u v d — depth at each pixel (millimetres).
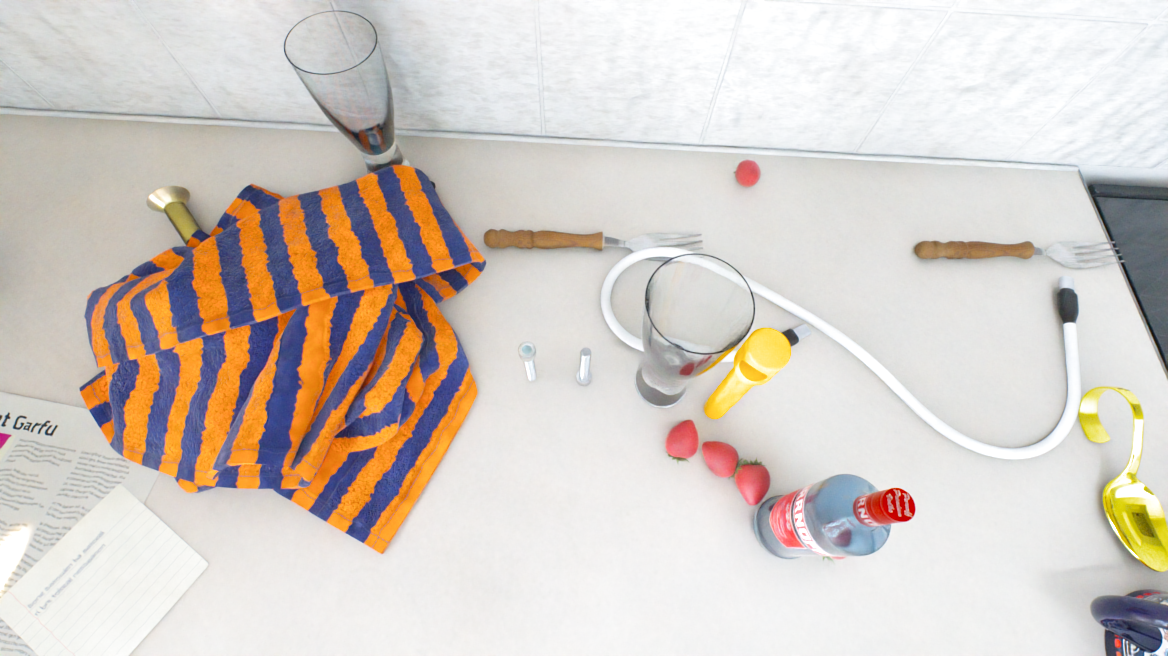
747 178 487
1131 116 477
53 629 337
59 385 402
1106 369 447
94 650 334
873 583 372
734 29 413
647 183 504
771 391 426
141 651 336
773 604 363
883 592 369
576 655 346
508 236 456
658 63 440
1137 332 463
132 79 469
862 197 509
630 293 456
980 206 511
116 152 491
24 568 350
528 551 370
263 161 494
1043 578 378
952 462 409
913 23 403
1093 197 544
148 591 349
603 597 360
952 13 395
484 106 486
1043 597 373
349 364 378
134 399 371
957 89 456
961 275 478
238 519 370
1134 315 470
